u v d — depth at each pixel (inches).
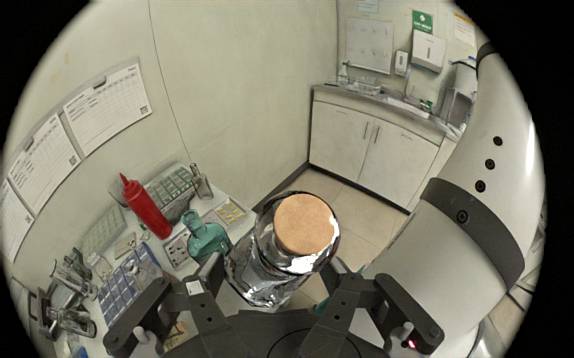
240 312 2.51
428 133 27.81
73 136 8.98
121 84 11.24
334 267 3.85
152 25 8.51
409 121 30.14
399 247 3.85
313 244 2.02
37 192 5.64
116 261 13.04
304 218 2.14
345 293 2.51
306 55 34.18
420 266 2.82
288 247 1.99
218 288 4.20
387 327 2.18
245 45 21.44
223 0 11.61
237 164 37.69
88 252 13.56
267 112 36.42
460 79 14.83
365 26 27.96
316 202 2.25
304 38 29.50
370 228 47.47
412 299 2.10
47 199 7.50
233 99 27.55
